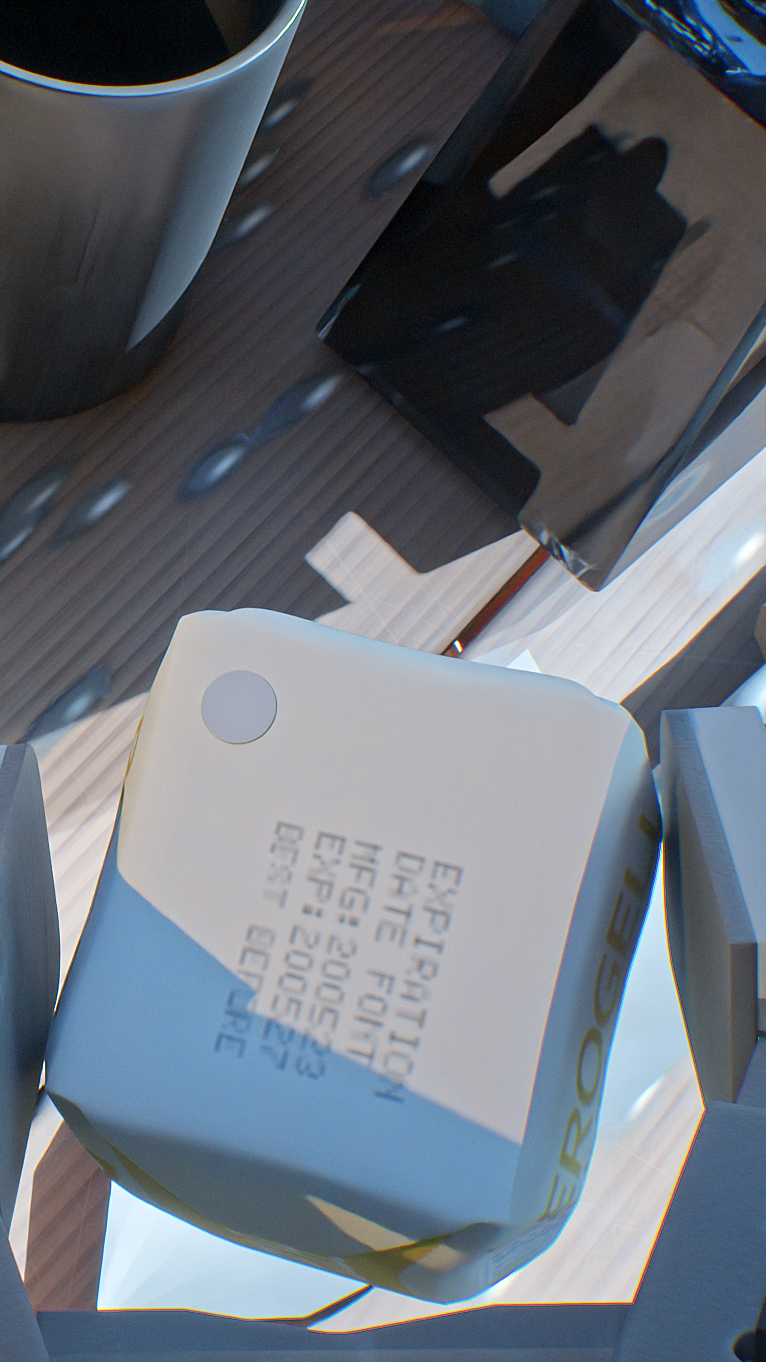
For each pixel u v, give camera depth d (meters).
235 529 0.476
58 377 0.466
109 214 0.420
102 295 0.444
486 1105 0.166
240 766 0.176
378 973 0.170
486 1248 0.169
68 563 0.466
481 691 0.174
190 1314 0.125
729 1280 0.112
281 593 0.471
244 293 0.503
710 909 0.159
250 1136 0.168
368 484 0.486
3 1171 0.166
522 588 0.481
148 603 0.465
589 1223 0.420
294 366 0.497
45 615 0.460
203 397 0.489
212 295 0.502
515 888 0.170
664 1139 0.430
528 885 0.170
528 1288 0.413
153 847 0.176
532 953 0.169
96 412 0.484
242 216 0.513
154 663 0.459
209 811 0.176
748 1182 0.118
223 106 0.406
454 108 0.537
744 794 0.166
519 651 0.473
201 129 0.408
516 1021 0.168
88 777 0.446
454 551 0.481
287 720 0.176
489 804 0.172
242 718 0.177
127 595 0.465
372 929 0.171
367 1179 0.166
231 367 0.494
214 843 0.175
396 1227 0.168
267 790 0.175
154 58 0.480
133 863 0.177
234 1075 0.169
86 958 0.176
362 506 0.483
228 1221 0.180
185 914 0.174
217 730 0.177
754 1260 0.113
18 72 0.391
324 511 0.481
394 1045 0.168
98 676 0.455
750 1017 0.151
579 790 0.171
